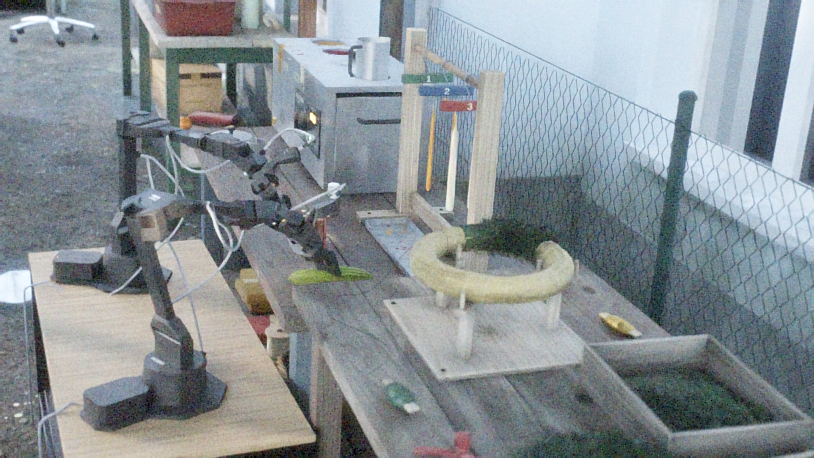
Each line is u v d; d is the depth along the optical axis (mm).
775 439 1599
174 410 2180
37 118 6260
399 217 2825
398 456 1589
